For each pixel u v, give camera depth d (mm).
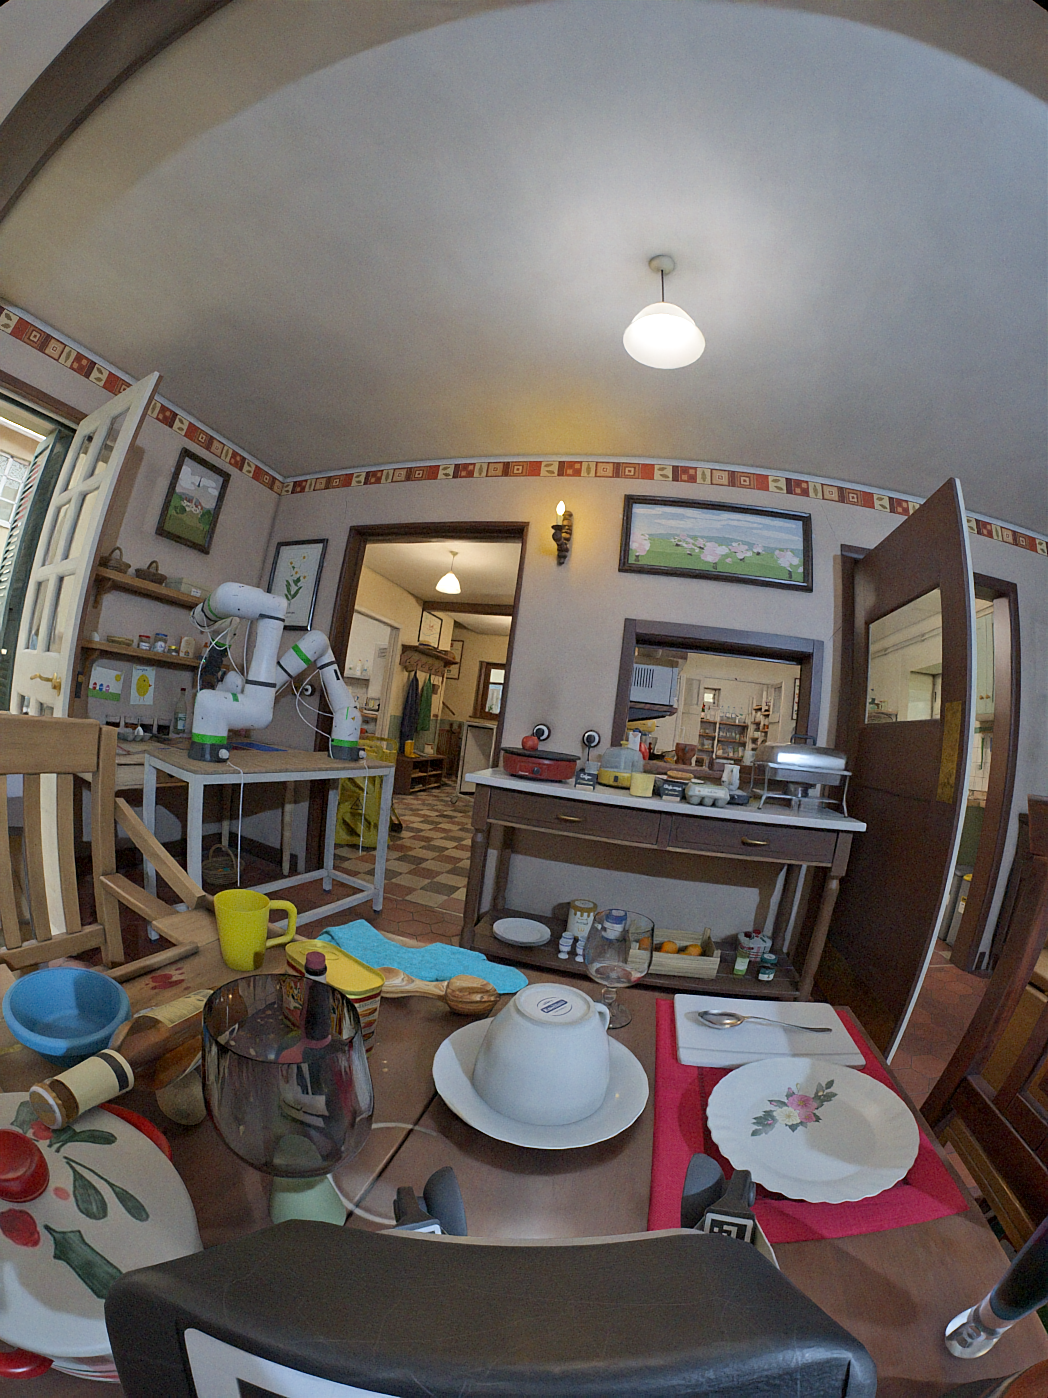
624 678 2244
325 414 2120
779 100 390
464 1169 244
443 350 1628
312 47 307
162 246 862
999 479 1455
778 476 2117
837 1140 240
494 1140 279
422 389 1909
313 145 632
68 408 1299
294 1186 162
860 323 1035
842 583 2009
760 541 2126
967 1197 126
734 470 2175
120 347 1329
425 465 2604
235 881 2274
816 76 279
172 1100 204
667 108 509
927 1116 299
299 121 538
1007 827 1669
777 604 2097
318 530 2763
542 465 2429
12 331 860
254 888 1964
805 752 1628
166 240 842
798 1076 332
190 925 484
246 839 2742
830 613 2027
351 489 2726
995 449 1288
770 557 2110
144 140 415
